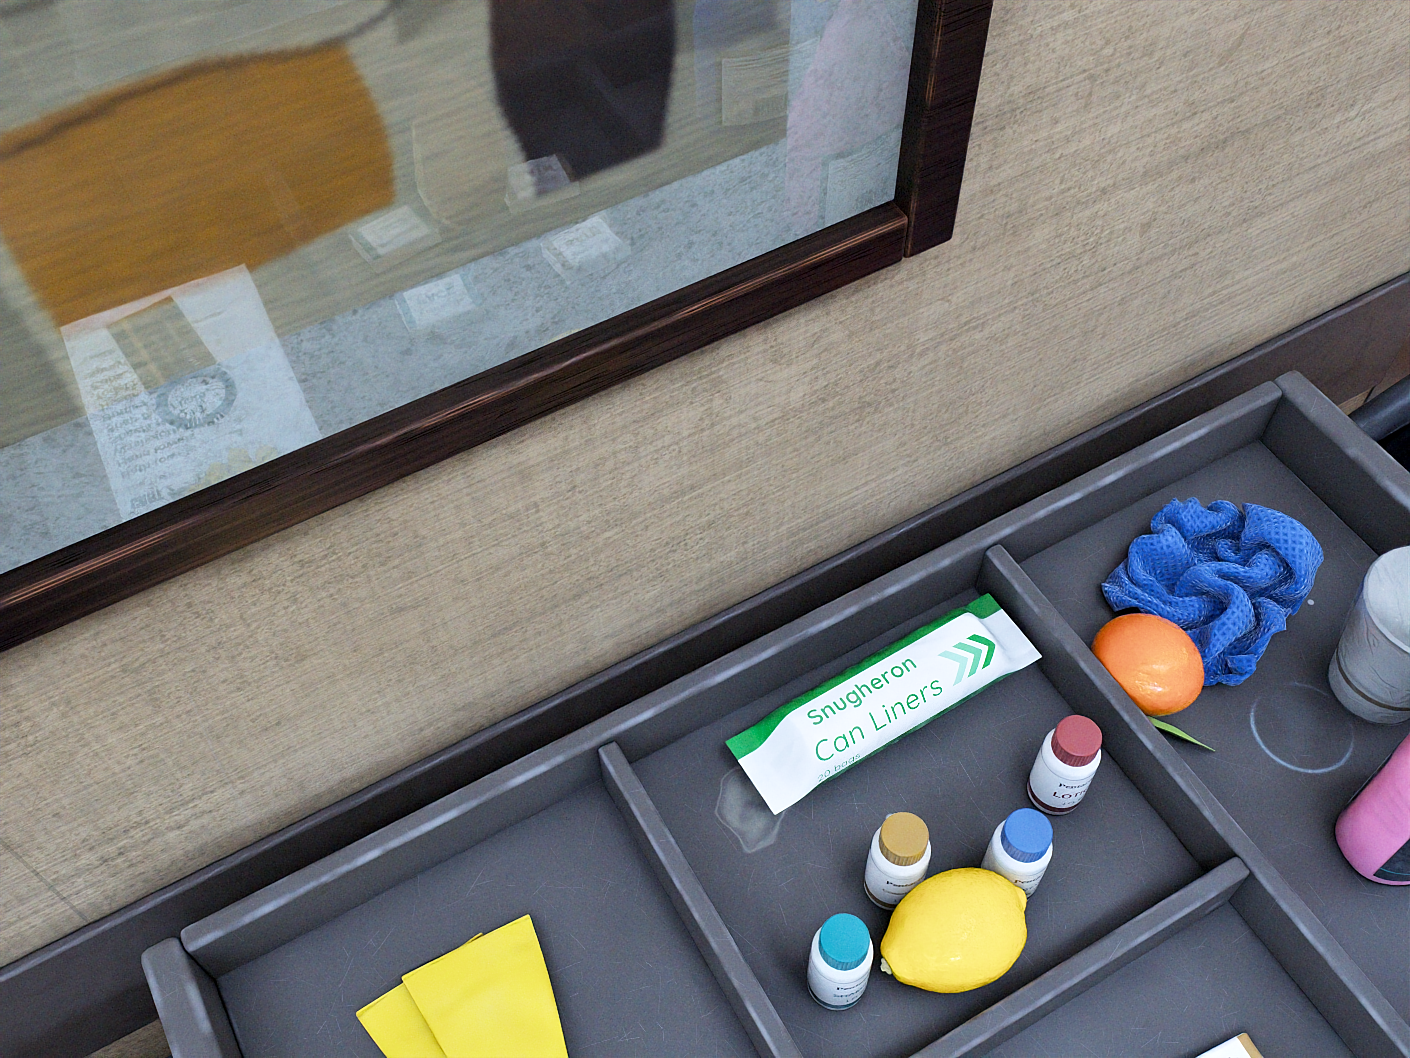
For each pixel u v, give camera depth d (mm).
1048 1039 728
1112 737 806
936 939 705
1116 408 940
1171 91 704
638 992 746
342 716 737
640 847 789
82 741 643
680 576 809
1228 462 940
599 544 742
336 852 742
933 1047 683
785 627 815
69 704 620
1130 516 916
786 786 786
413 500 637
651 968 753
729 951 712
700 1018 737
